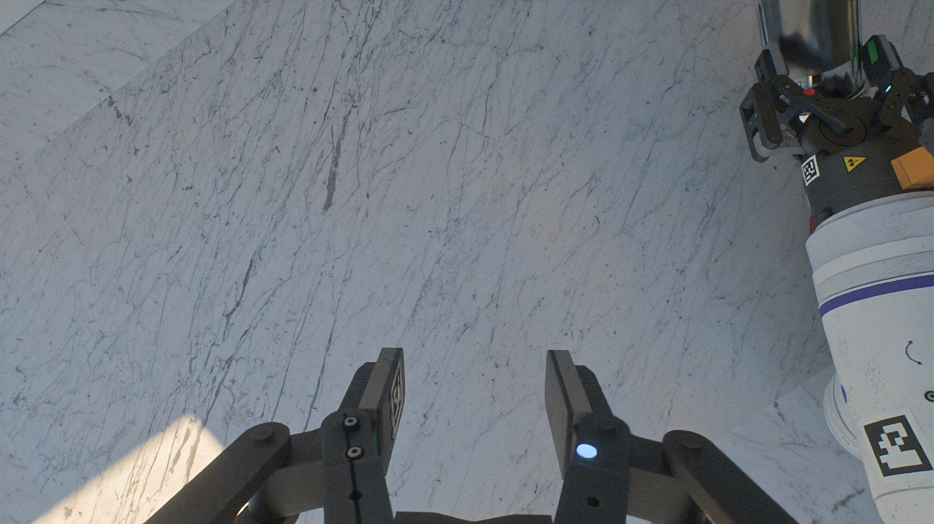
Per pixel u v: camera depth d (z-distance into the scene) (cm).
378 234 55.2
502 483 52.7
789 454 50.1
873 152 31.5
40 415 58.3
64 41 60.1
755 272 51.1
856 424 29.5
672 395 51.4
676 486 10.7
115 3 59.6
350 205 55.6
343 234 55.6
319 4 57.0
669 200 52.2
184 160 57.8
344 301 55.2
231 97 57.6
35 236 59.3
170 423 56.7
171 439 56.6
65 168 59.3
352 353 54.9
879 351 27.9
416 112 55.3
